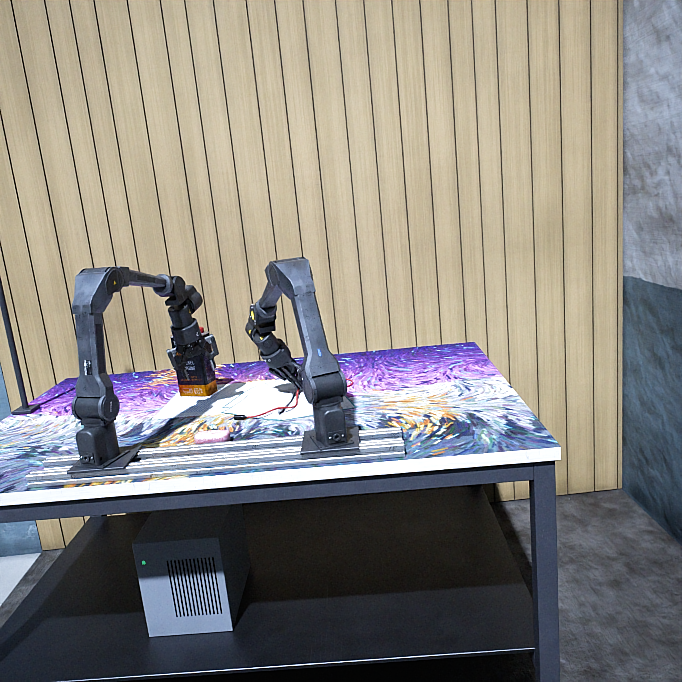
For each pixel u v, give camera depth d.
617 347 2.595
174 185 2.385
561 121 2.386
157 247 2.433
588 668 1.770
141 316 2.489
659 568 2.174
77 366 2.524
